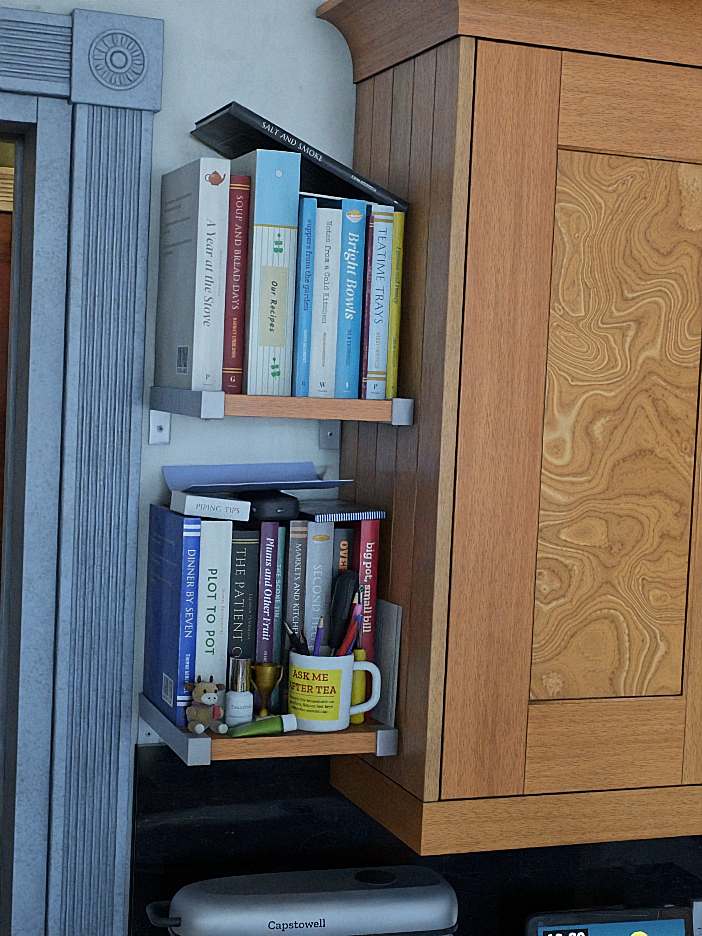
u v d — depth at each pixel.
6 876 2.013
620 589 1.869
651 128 1.831
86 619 1.956
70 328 1.920
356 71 2.037
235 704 1.825
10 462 2.145
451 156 1.751
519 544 1.807
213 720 1.818
